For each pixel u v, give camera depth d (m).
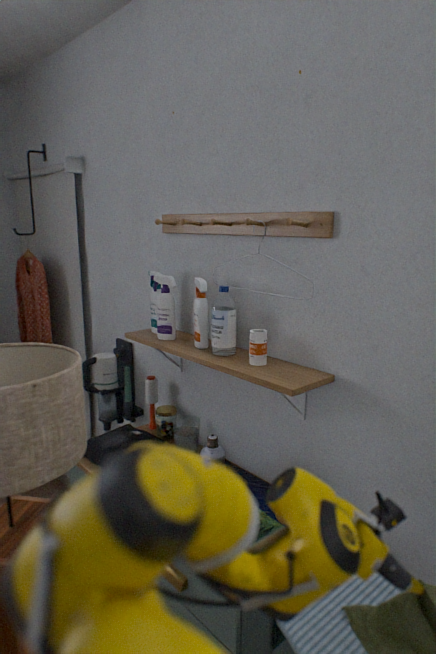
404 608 0.862
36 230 2.720
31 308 2.686
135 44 1.796
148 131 1.814
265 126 1.375
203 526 0.510
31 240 2.801
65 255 2.470
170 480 0.388
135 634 0.343
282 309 1.429
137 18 1.763
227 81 1.463
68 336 2.594
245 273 1.526
